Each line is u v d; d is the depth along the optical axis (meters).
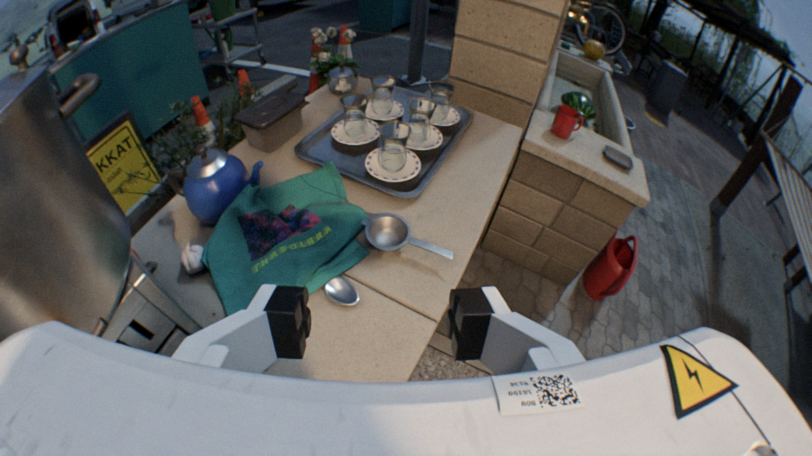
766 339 0.941
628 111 2.716
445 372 1.052
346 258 0.491
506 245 1.314
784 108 0.758
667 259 1.403
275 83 2.230
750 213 1.839
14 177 0.091
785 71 1.727
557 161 0.900
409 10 3.499
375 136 0.673
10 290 0.092
